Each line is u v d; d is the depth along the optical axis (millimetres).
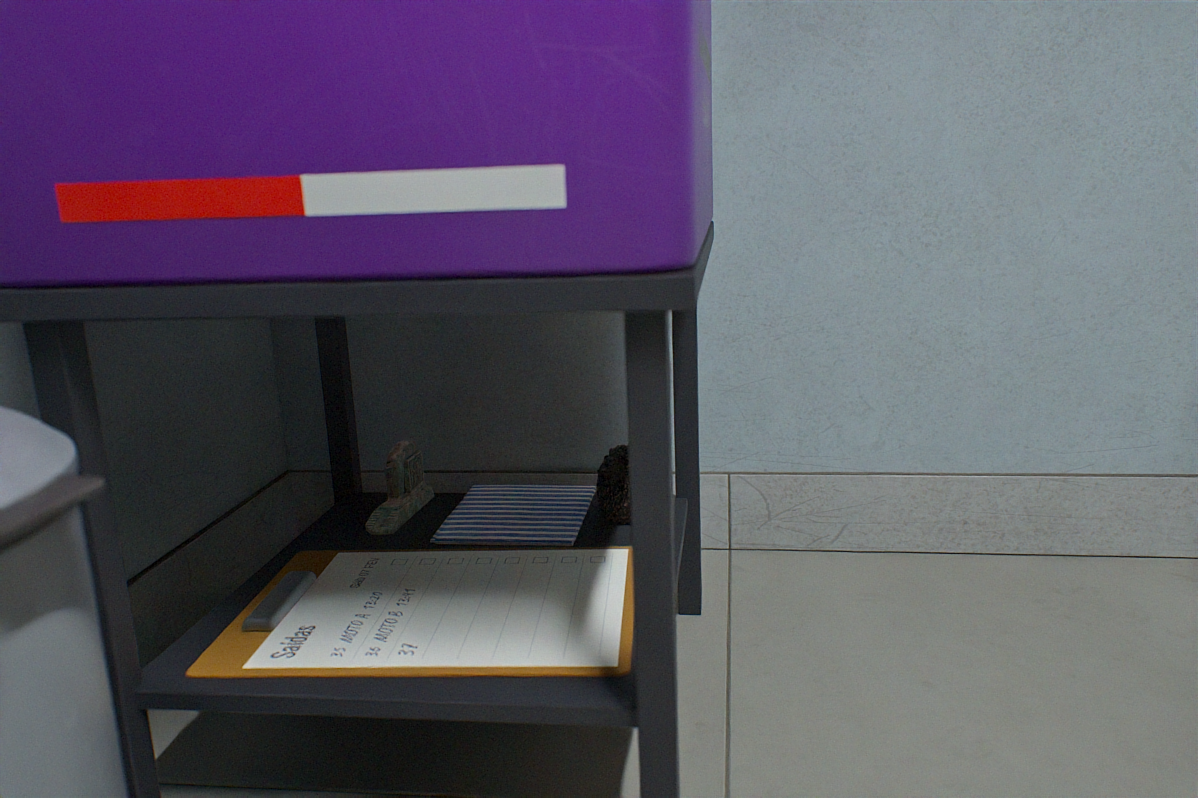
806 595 1093
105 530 654
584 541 917
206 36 537
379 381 1245
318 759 826
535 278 546
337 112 537
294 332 1245
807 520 1203
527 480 1241
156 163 558
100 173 564
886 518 1189
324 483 1281
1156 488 1137
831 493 1191
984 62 1061
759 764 794
